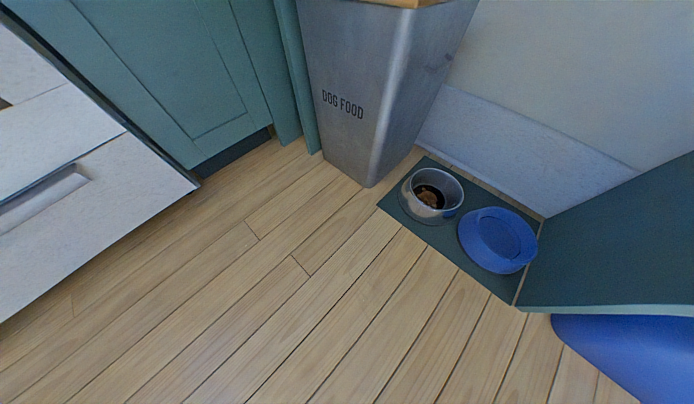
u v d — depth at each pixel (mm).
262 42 357
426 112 412
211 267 387
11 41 149
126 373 283
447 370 282
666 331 165
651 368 188
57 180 223
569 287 251
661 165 224
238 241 419
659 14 178
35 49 177
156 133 322
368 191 486
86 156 250
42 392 260
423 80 284
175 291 360
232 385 279
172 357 299
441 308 333
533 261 361
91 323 325
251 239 421
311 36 271
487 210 381
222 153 518
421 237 407
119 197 316
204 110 366
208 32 291
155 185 353
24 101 175
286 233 427
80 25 187
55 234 268
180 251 408
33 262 262
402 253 393
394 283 361
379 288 357
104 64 223
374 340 311
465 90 407
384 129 307
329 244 410
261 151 585
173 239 425
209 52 311
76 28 186
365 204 464
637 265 184
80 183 242
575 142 309
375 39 208
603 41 220
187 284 368
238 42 328
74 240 295
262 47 364
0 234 200
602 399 239
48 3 163
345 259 390
